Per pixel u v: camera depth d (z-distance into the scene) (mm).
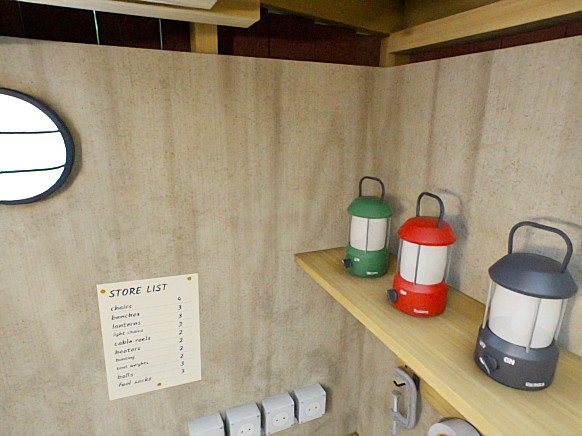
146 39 770
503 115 641
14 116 589
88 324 798
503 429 429
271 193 887
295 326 1024
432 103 789
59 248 736
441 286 657
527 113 602
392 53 924
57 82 663
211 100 776
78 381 823
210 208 837
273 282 957
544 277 451
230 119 802
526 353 476
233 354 967
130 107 719
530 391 489
